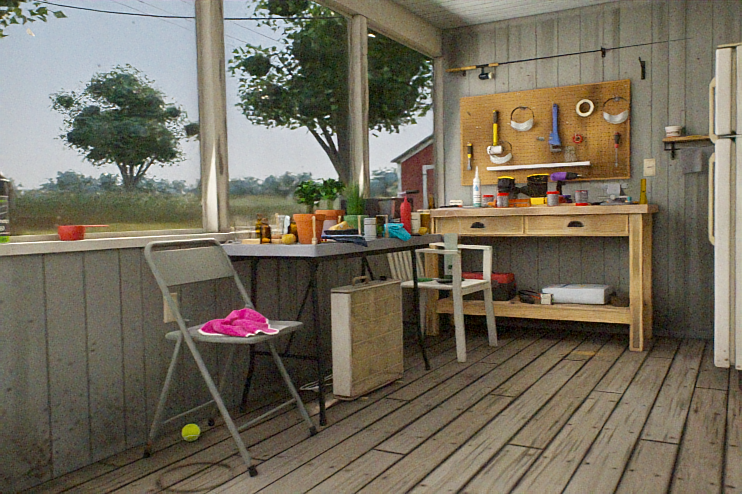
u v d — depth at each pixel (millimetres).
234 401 3026
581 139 4629
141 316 2554
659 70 4421
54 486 2172
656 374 3473
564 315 4268
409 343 4423
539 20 4779
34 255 2168
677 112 4382
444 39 5131
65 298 2267
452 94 5122
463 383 3364
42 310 2193
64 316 2264
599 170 4610
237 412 2946
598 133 4602
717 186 3062
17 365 2119
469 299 4673
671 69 4387
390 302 3340
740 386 3059
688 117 4353
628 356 3910
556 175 4624
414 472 2221
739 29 4193
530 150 4832
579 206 4124
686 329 4422
